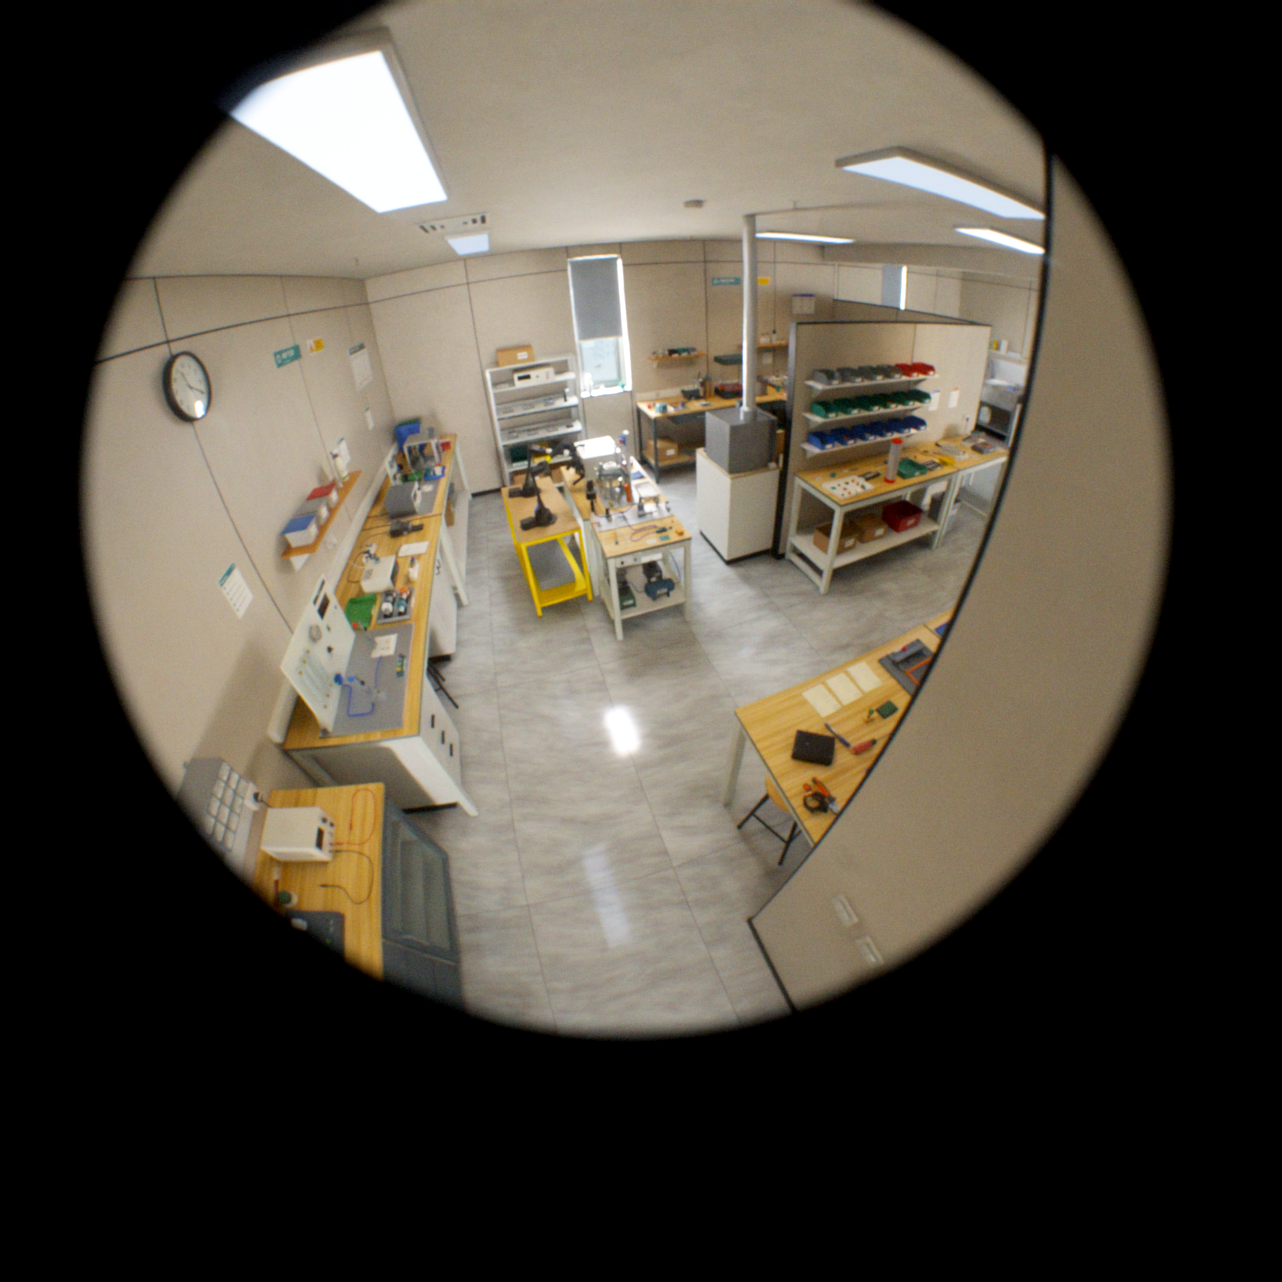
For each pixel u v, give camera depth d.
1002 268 3.040
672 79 0.663
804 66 0.565
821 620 3.187
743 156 1.248
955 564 3.524
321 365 2.824
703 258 5.048
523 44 0.482
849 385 3.076
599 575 3.516
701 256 5.030
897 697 1.553
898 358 3.371
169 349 1.166
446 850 1.807
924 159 0.970
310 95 0.416
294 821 1.049
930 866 0.478
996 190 1.078
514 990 1.174
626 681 2.873
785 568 3.810
